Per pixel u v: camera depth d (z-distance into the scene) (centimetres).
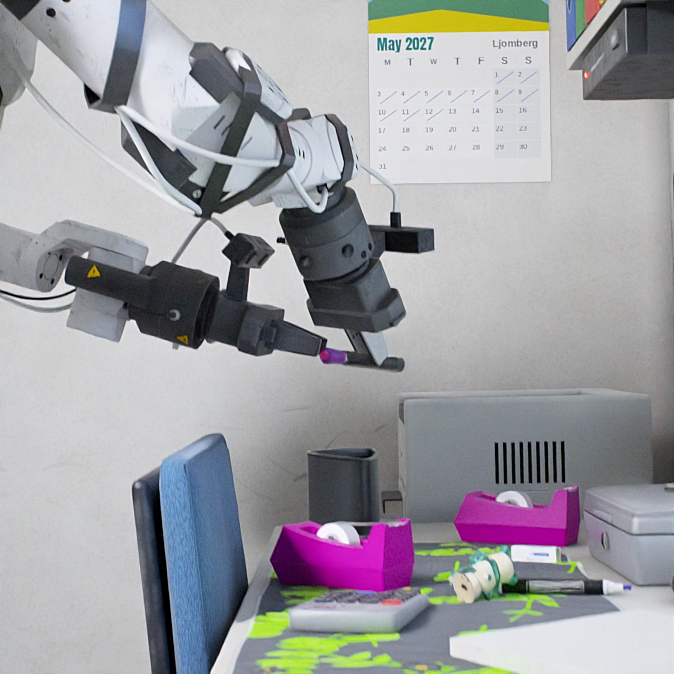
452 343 275.3
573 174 275.3
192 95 125.5
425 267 275.5
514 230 275.3
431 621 137.3
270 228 275.8
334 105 275.9
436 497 218.6
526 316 275.2
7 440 276.0
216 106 126.6
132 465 275.7
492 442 218.6
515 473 218.5
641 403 218.4
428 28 275.6
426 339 275.3
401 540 155.2
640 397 218.6
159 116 125.7
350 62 275.9
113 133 276.3
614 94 198.4
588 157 275.3
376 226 171.5
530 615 139.1
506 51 275.4
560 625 126.2
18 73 131.1
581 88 275.5
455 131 275.4
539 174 275.1
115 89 123.8
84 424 275.8
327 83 276.0
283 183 140.6
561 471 218.5
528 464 218.5
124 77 123.6
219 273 275.8
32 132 276.4
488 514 189.8
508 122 275.3
